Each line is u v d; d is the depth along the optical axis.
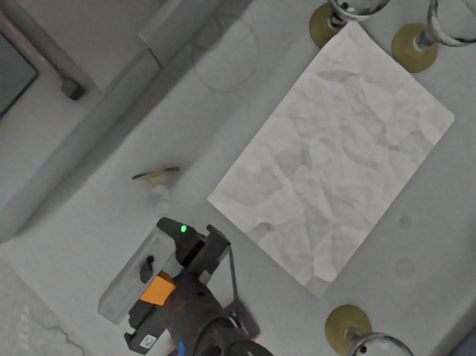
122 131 0.600
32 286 0.594
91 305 0.593
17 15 0.496
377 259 0.595
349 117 0.599
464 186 0.598
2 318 1.485
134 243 0.596
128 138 0.600
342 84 0.601
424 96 0.600
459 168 0.599
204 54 0.603
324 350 0.592
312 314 0.593
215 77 0.602
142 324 0.475
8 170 0.493
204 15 0.564
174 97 0.601
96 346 0.592
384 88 0.600
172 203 0.597
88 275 0.595
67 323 0.593
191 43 0.603
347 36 0.585
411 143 0.598
